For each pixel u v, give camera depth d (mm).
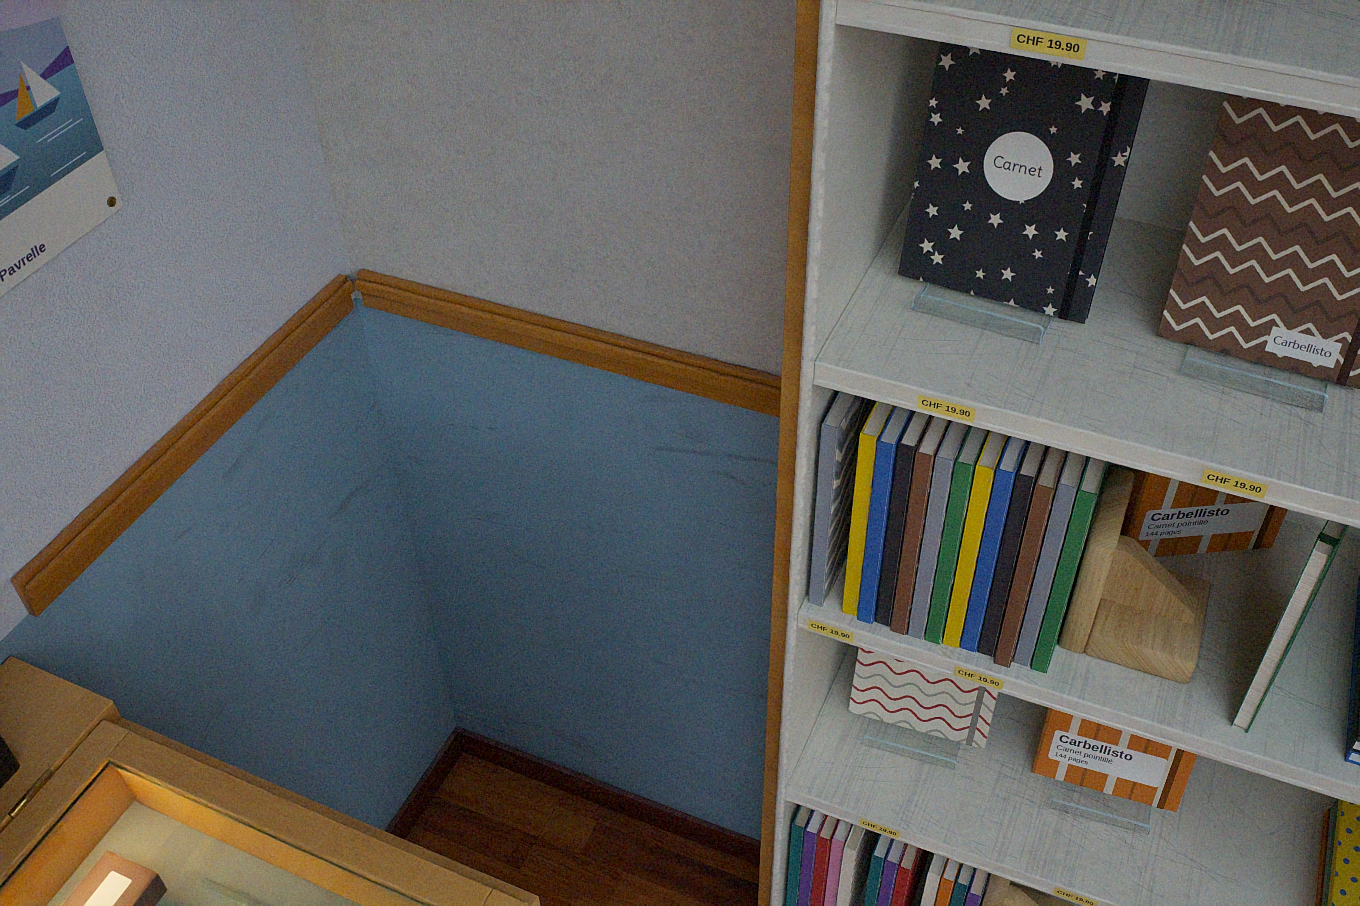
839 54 789
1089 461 956
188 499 1383
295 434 1534
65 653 1267
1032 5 727
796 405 1000
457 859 2058
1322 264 870
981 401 901
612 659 1851
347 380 1606
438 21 1257
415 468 1751
